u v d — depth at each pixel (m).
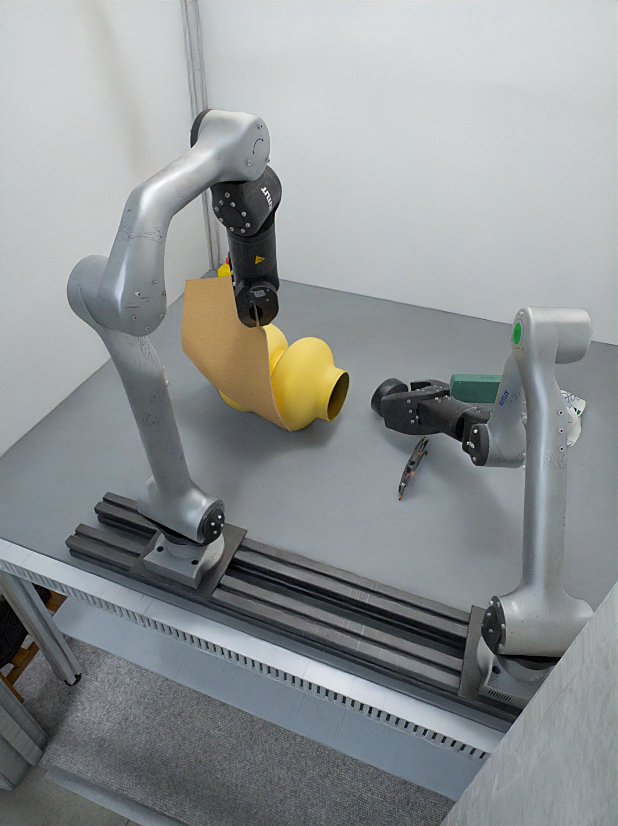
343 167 1.339
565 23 1.025
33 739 1.254
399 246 1.413
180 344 1.338
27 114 0.914
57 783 1.245
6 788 1.228
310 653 0.766
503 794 0.266
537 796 0.217
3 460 1.034
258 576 0.847
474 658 0.718
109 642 1.262
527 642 0.614
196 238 1.525
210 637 0.784
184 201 0.538
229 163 0.571
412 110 1.207
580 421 1.142
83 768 1.270
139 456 1.049
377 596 0.798
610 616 0.288
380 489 0.997
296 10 1.168
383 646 0.741
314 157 1.349
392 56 1.157
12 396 1.035
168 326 1.398
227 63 1.285
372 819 1.206
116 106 1.106
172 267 1.446
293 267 1.565
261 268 0.747
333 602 0.814
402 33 1.126
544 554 0.626
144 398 0.592
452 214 1.315
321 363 1.016
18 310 0.998
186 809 1.214
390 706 0.717
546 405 0.630
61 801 1.220
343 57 1.191
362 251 1.458
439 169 1.263
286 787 1.249
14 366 1.021
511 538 0.920
